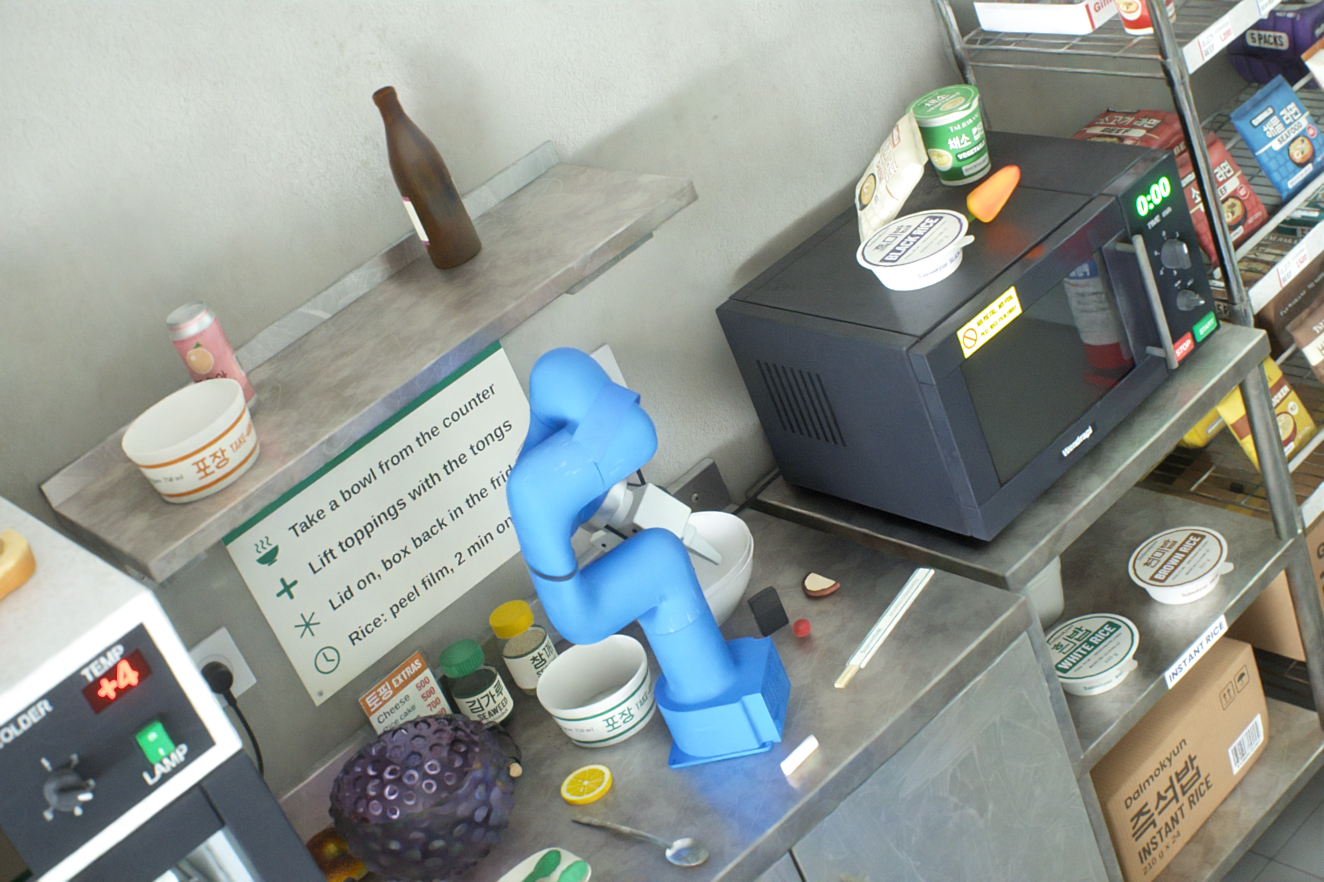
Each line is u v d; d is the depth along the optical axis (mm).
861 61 2882
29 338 2215
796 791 2263
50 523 2268
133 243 2272
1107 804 2811
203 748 1751
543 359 2189
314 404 2226
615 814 2348
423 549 2576
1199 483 3122
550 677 2530
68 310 2238
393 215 2471
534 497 2104
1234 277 2748
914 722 2331
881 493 2638
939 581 2503
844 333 2497
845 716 2345
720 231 2780
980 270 2506
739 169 2782
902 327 2455
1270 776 3001
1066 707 2602
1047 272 2489
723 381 2829
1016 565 2472
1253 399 2744
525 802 2431
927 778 2378
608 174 2489
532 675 2591
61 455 2263
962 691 2390
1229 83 3400
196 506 2115
